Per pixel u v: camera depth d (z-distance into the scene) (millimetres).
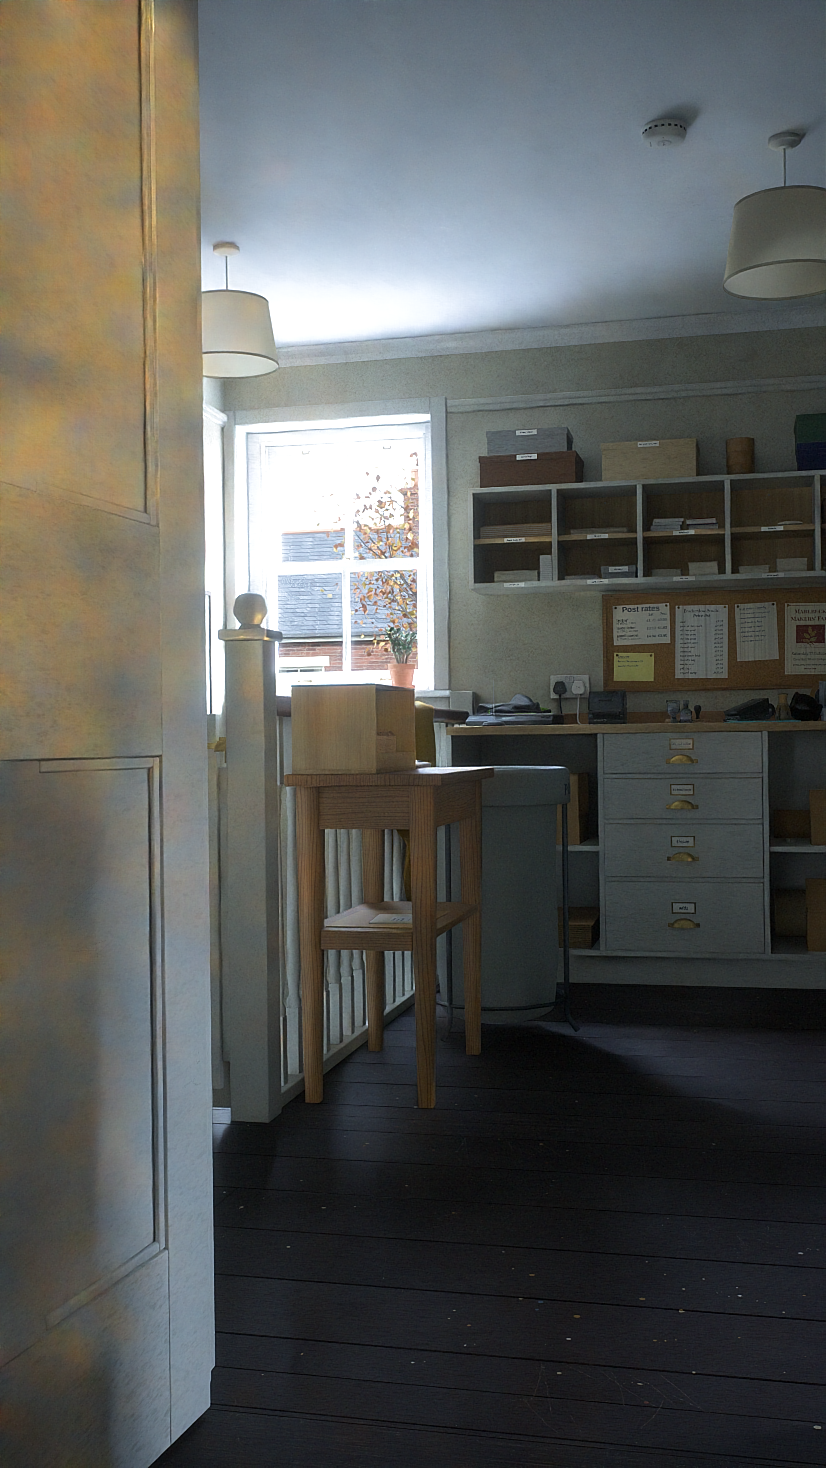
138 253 1692
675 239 4538
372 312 5271
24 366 1445
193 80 1806
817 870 5273
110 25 1637
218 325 4417
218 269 4770
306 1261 2332
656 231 4464
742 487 5297
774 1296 2162
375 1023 3904
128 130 1673
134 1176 1656
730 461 5214
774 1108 3252
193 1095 1772
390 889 4408
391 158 3878
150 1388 1662
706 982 4853
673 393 5409
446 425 5612
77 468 1558
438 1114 3236
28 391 1451
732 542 5368
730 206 4261
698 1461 1672
